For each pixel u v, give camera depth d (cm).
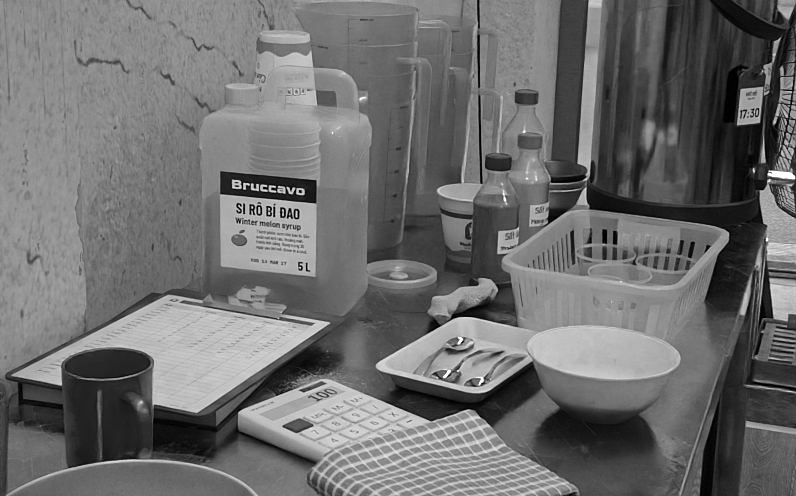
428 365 149.9
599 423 139.8
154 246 197.8
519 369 147.3
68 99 149.2
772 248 482.0
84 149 177.0
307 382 148.0
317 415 134.9
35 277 147.0
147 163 193.1
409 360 151.3
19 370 142.7
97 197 181.3
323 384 142.4
